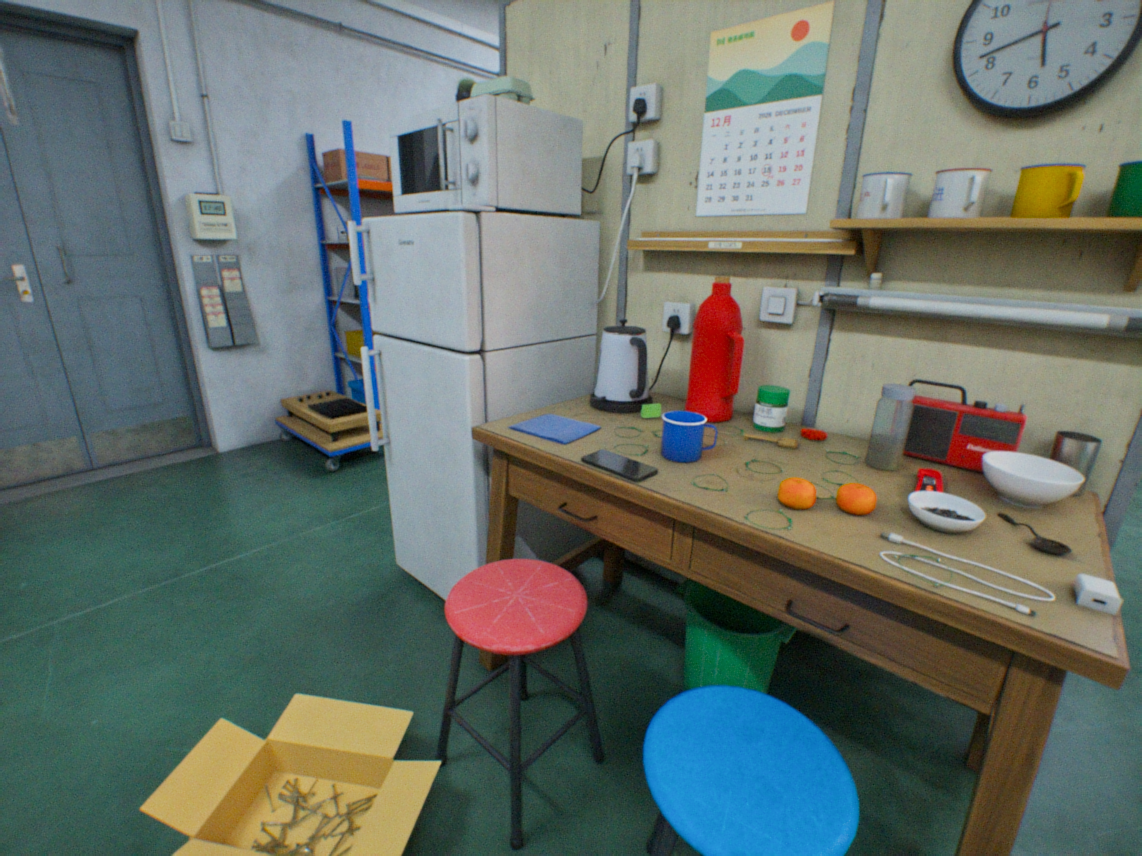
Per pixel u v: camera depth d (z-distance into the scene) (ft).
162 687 4.613
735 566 2.999
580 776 3.936
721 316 4.184
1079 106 2.938
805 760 2.389
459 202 4.536
